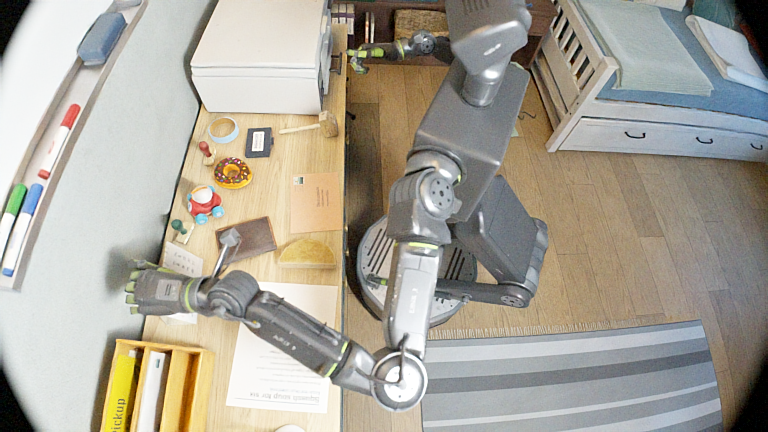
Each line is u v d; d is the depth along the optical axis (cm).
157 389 65.4
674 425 142.6
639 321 166.4
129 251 75.9
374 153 204.9
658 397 148.8
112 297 69.2
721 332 165.2
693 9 201.6
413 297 58.6
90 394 59.7
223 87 99.4
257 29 99.4
